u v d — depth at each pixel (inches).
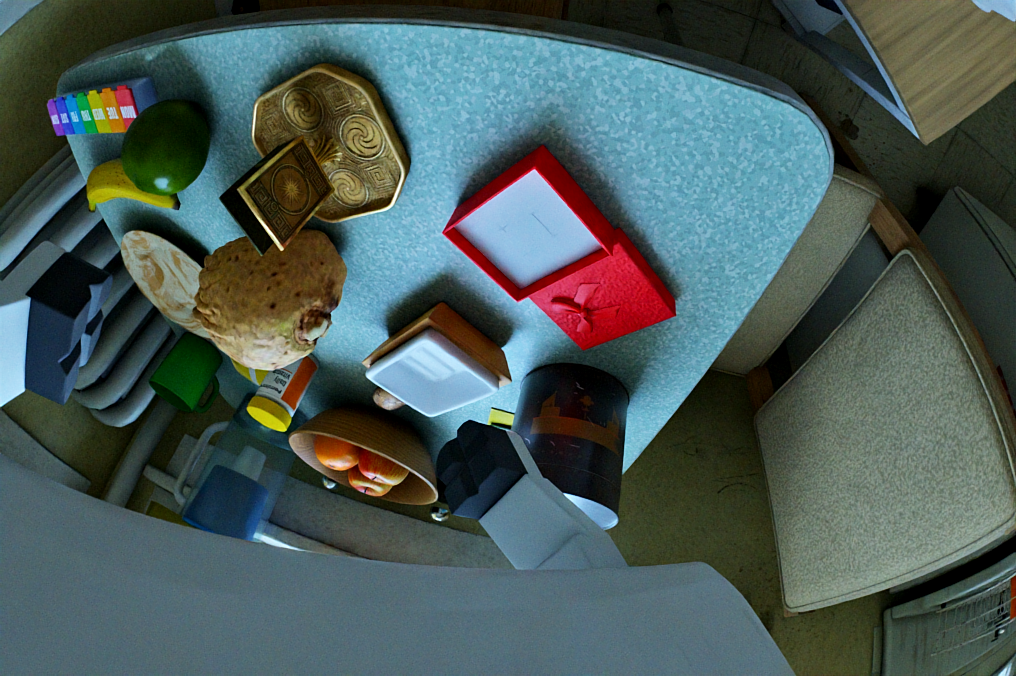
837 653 22.78
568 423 14.34
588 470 13.37
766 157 8.53
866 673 21.11
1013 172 23.19
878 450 15.67
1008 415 9.05
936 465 11.84
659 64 7.67
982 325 21.72
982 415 9.99
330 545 26.20
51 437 19.97
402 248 13.32
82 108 9.26
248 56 8.88
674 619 2.46
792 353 30.49
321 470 25.05
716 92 7.78
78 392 19.44
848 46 24.37
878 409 16.10
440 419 21.89
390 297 15.29
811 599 17.48
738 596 3.36
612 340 14.52
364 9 8.68
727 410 36.85
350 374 20.44
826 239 19.89
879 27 9.64
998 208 27.15
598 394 15.23
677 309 12.79
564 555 3.21
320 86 9.13
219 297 10.91
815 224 19.41
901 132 27.67
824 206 18.54
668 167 9.43
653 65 7.72
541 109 9.06
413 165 10.89
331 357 19.61
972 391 10.71
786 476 22.37
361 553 26.16
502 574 1.99
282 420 17.69
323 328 13.18
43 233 14.81
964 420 10.86
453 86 9.00
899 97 11.76
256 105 9.53
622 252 10.86
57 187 13.52
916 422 13.56
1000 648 16.09
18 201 13.21
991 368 10.50
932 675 17.86
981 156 24.66
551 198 10.00
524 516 3.65
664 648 2.13
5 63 8.22
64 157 15.86
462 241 11.40
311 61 8.91
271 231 8.53
